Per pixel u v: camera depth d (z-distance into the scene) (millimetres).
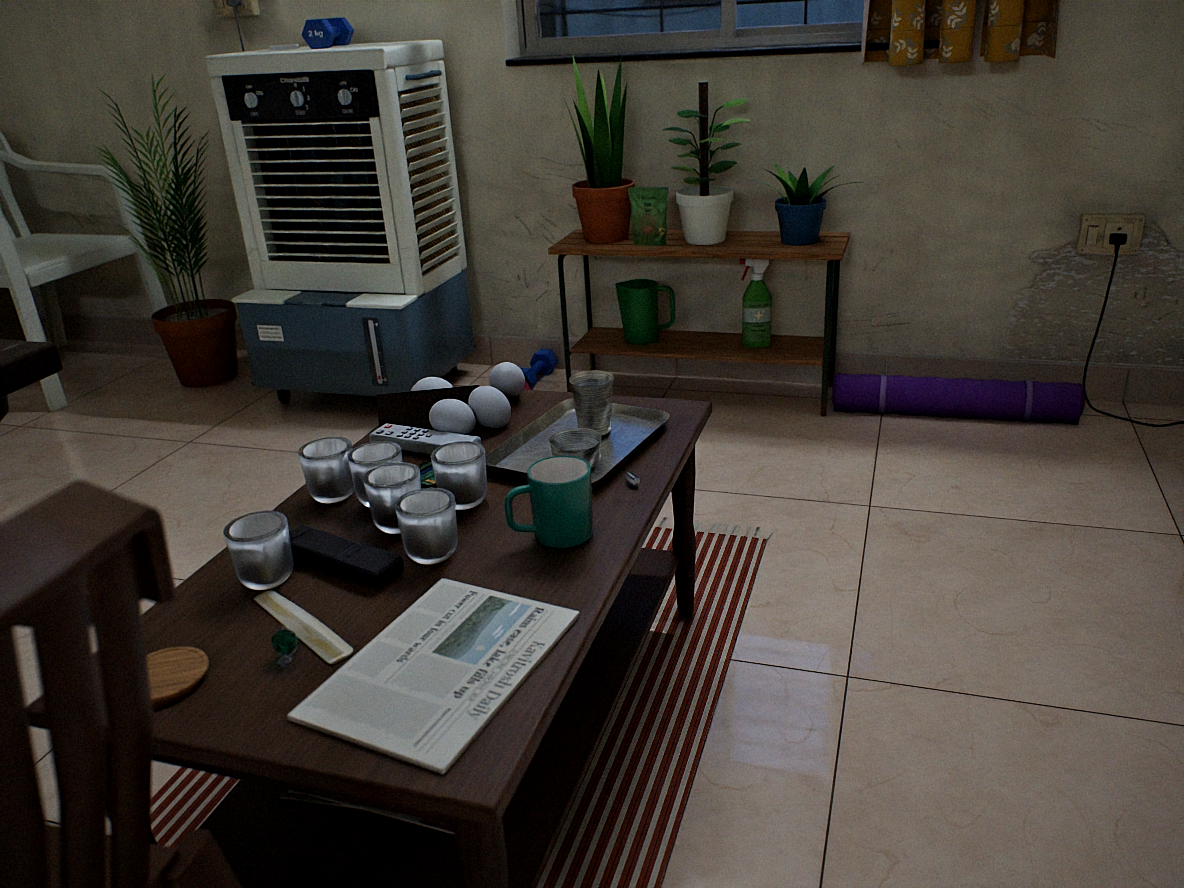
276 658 1065
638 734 1521
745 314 2637
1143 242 2419
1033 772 1409
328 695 991
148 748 721
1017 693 1565
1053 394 2444
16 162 3258
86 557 559
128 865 747
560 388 2910
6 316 3470
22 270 2862
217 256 3296
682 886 1264
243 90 2561
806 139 2561
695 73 2578
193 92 3063
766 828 1343
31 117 3293
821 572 1919
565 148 2770
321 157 2639
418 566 1224
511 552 1242
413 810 938
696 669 1659
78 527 584
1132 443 2357
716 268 2781
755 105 2565
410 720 949
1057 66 2319
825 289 2710
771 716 1549
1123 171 2368
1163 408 2532
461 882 1117
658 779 1432
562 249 2617
